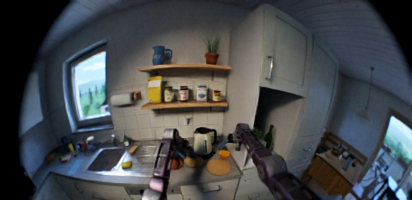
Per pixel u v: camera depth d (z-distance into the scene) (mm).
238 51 718
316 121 855
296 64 540
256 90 585
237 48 725
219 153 996
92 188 511
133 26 509
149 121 1006
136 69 745
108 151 849
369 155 988
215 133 967
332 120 1994
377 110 728
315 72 590
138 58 702
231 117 985
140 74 782
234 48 774
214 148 1061
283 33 424
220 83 1034
